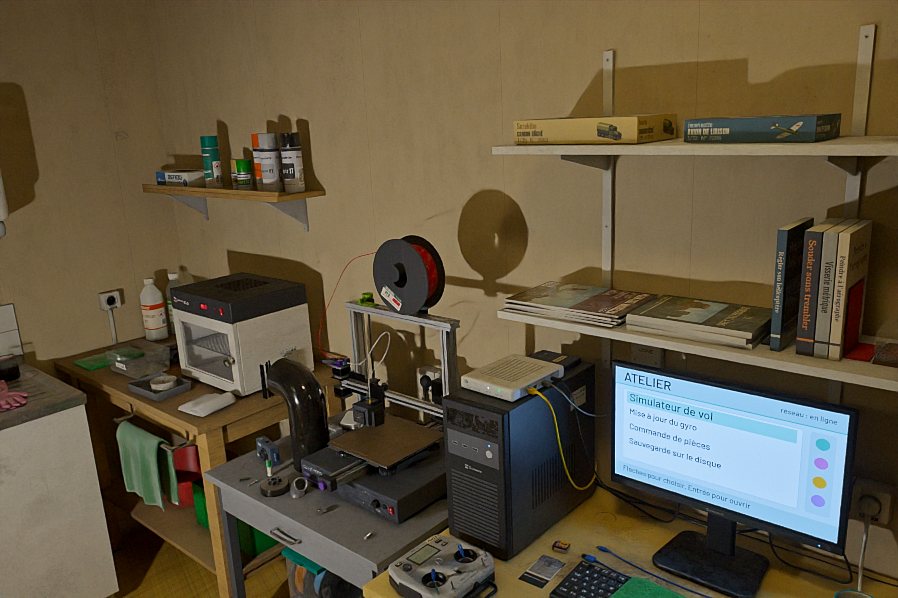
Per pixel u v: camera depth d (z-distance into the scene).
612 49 1.685
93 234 2.936
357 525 1.816
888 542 1.524
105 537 2.585
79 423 2.463
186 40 2.830
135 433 2.344
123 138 2.976
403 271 1.845
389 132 2.217
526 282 1.999
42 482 2.396
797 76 1.443
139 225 3.074
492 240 2.045
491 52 1.908
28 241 2.757
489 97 1.944
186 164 3.032
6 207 2.432
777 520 1.472
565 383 1.717
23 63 2.667
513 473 1.598
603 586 1.508
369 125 2.268
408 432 2.029
